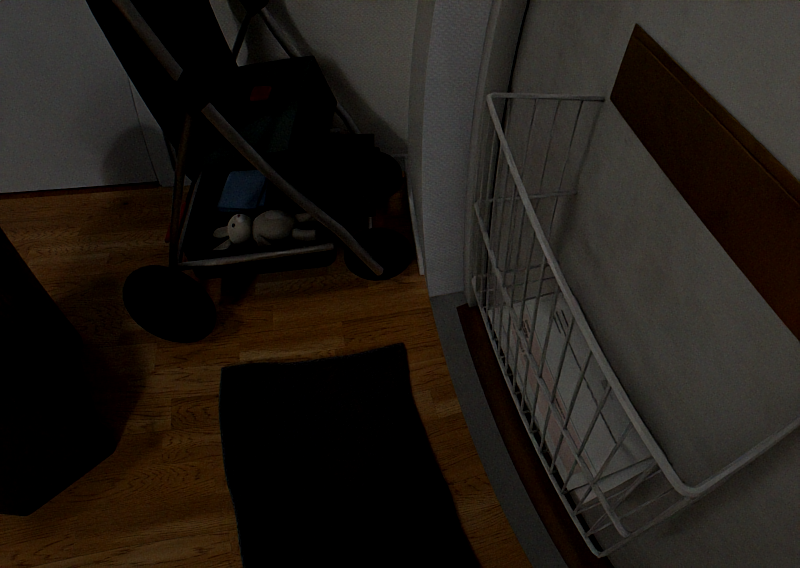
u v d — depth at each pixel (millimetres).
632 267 383
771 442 191
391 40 849
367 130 929
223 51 454
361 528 381
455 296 881
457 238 804
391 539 401
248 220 515
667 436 370
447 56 576
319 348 578
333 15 701
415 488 503
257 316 513
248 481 280
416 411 618
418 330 760
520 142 599
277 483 324
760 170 262
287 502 314
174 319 301
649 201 355
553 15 495
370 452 500
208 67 401
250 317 498
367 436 519
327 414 494
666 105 325
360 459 477
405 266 814
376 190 916
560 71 479
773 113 258
